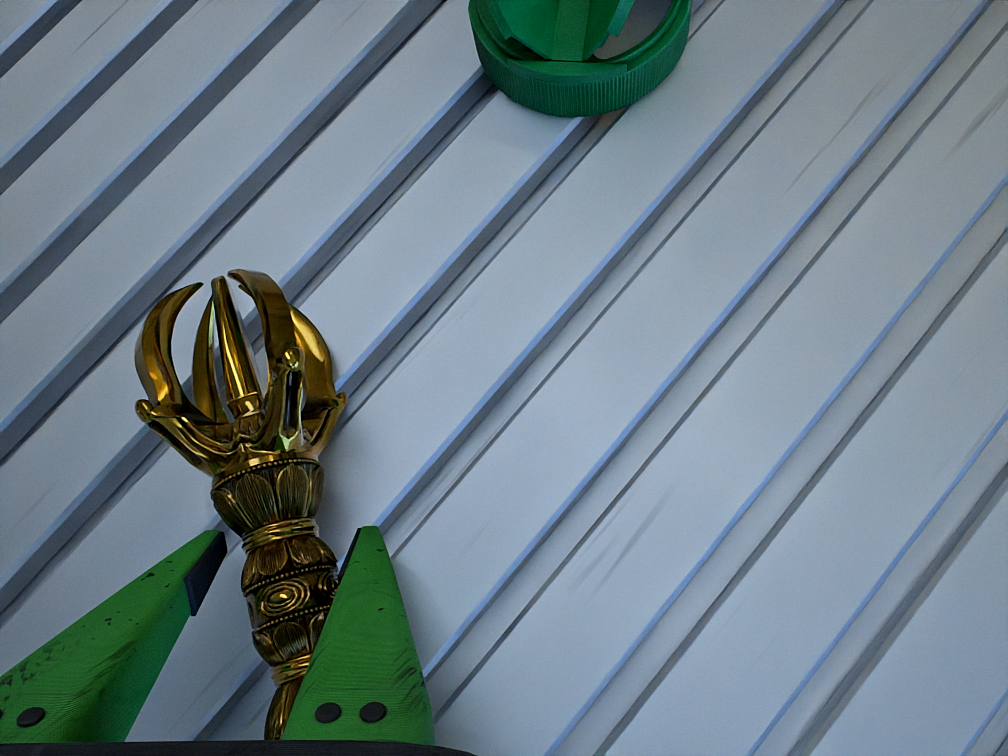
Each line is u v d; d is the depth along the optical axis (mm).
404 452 238
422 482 241
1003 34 251
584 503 240
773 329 235
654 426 244
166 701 227
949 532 225
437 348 246
